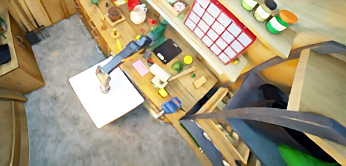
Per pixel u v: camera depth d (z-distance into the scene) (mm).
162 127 1533
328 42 484
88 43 2316
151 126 1543
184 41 1441
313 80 430
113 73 1203
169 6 1073
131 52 880
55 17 2436
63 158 1272
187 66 1253
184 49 1366
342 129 315
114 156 1303
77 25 2517
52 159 1265
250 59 846
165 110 936
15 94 1479
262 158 542
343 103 398
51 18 2392
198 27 916
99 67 795
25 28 1949
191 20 948
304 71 449
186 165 1285
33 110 1527
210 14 798
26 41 1978
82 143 1359
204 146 1054
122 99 1059
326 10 486
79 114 1587
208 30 863
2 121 1154
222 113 629
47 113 1530
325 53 492
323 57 491
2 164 1047
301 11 534
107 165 1256
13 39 1471
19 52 1469
